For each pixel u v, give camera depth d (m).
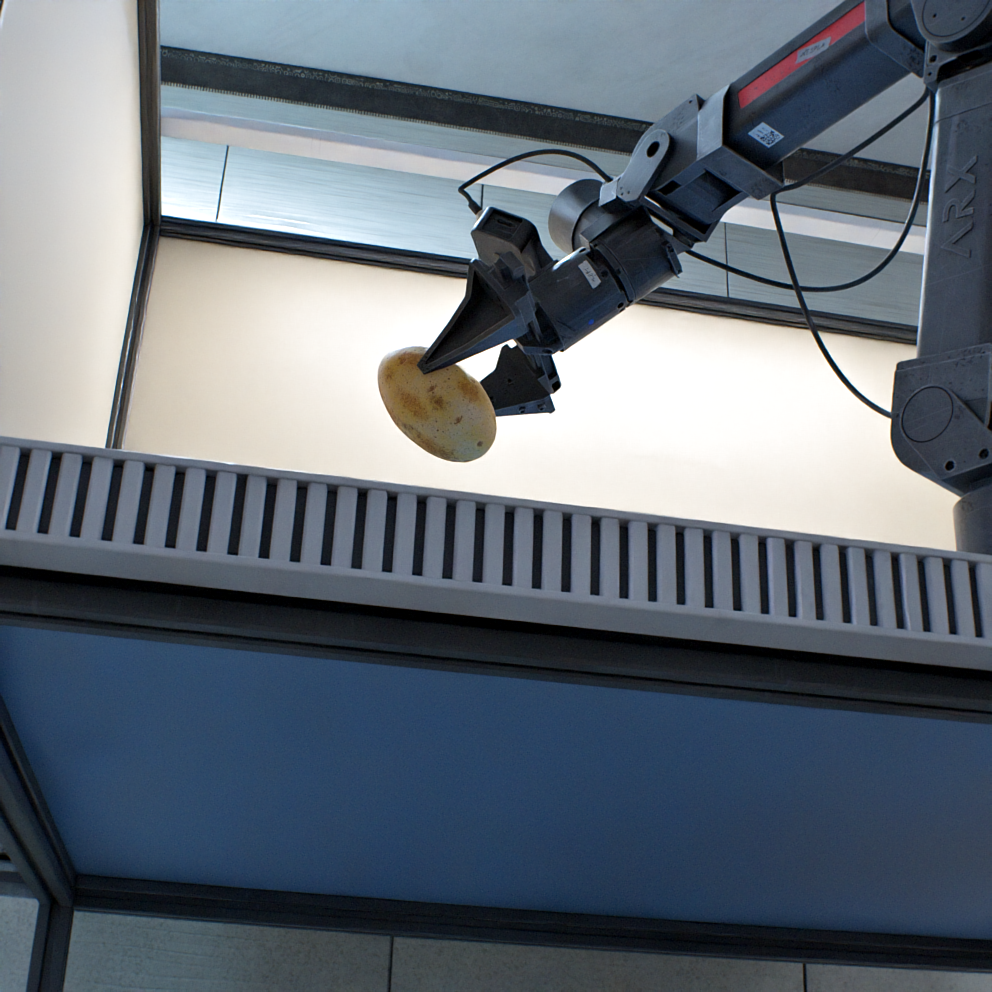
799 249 2.566
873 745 0.842
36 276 1.021
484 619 0.623
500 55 2.415
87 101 1.157
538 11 2.316
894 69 0.920
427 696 0.787
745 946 1.508
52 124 1.006
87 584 0.588
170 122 1.596
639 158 1.025
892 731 0.813
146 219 1.736
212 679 0.776
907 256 2.608
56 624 0.600
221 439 1.673
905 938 1.545
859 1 0.912
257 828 1.149
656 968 1.646
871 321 1.906
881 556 0.620
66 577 0.594
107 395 1.582
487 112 2.525
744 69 2.420
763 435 1.823
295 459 1.682
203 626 0.594
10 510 0.555
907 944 1.543
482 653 0.610
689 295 1.865
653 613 0.590
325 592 0.584
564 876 1.289
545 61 2.424
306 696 0.798
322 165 2.442
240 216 2.369
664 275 1.042
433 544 0.581
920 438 0.753
